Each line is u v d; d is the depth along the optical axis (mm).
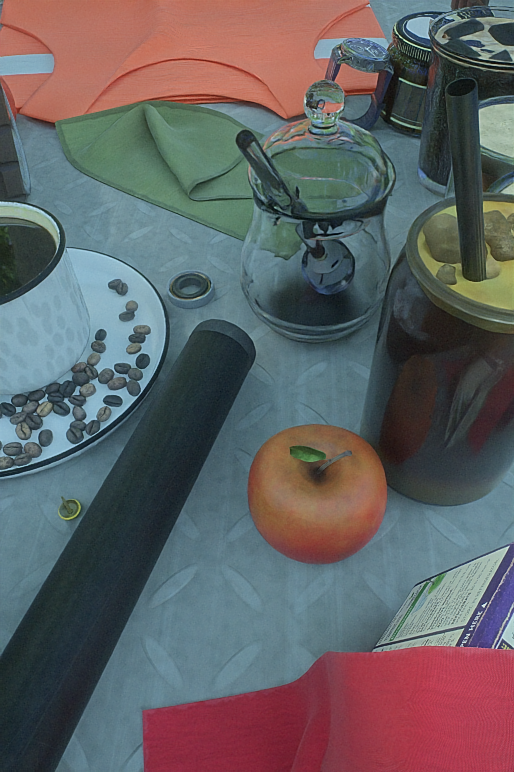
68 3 676
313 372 339
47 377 313
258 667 240
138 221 434
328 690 210
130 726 228
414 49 451
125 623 237
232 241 417
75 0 677
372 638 246
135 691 235
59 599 222
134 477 254
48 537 278
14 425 315
